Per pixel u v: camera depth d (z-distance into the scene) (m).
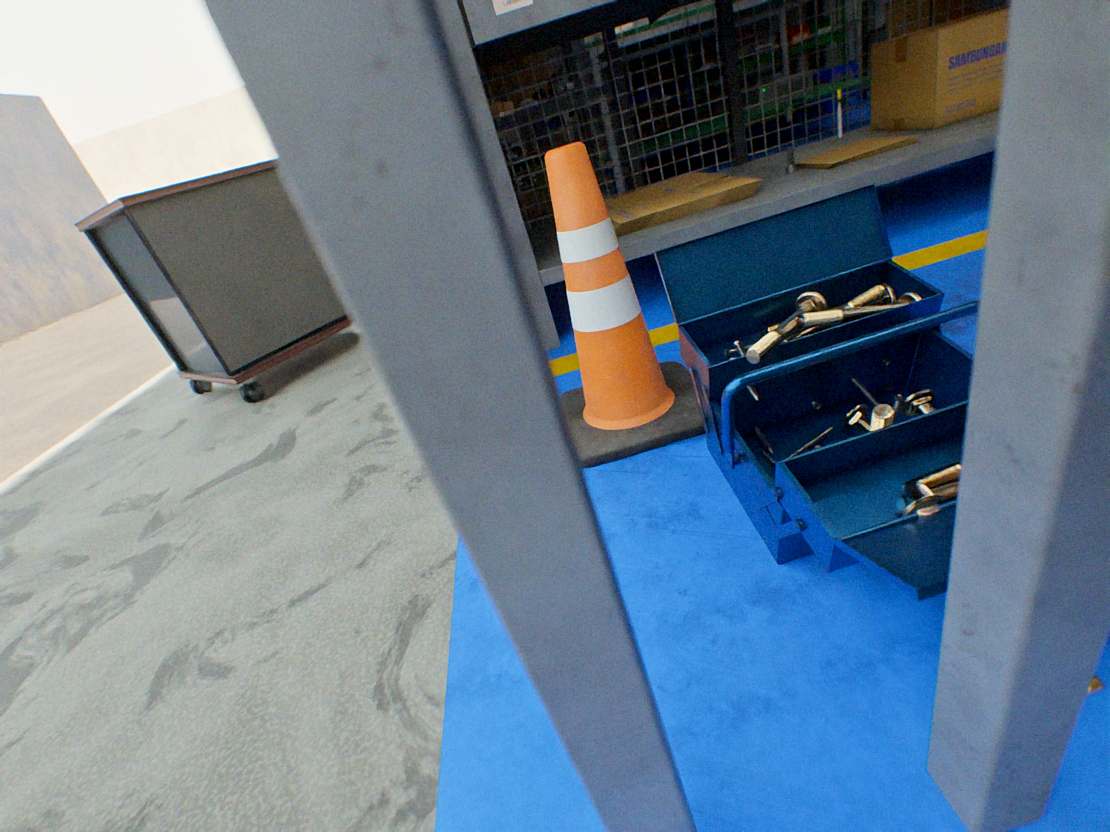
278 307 1.699
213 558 0.962
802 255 0.709
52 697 0.758
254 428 1.498
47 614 0.954
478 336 0.159
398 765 0.530
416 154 0.135
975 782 0.342
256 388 1.693
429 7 0.122
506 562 0.201
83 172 9.790
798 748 0.446
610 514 0.770
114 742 0.655
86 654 0.822
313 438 1.316
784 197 1.272
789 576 0.595
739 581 0.608
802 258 0.709
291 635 0.733
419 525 0.875
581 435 0.935
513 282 0.153
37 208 8.606
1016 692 0.283
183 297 1.499
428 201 0.140
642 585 0.642
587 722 0.253
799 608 0.558
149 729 0.657
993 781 0.328
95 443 1.817
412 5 0.120
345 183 0.136
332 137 0.131
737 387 0.548
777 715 0.473
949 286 1.087
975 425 0.248
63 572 1.075
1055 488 0.216
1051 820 0.364
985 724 0.312
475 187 0.140
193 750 0.612
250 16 0.118
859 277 0.718
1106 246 0.169
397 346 0.157
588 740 0.260
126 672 0.760
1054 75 0.168
